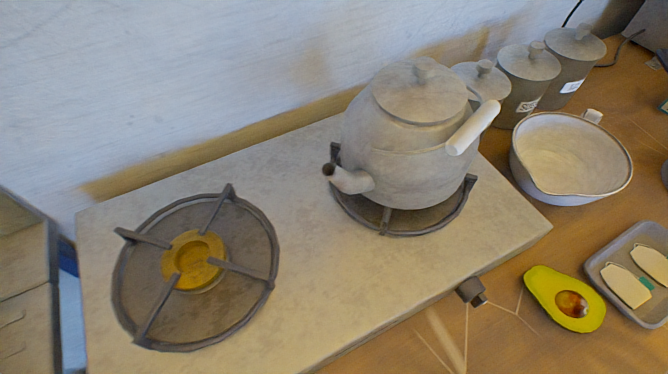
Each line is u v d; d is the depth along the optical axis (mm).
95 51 403
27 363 421
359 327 393
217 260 401
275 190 505
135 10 391
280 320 399
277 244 444
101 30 390
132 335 381
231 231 465
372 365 445
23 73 386
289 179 516
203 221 475
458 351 453
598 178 561
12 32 355
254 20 465
